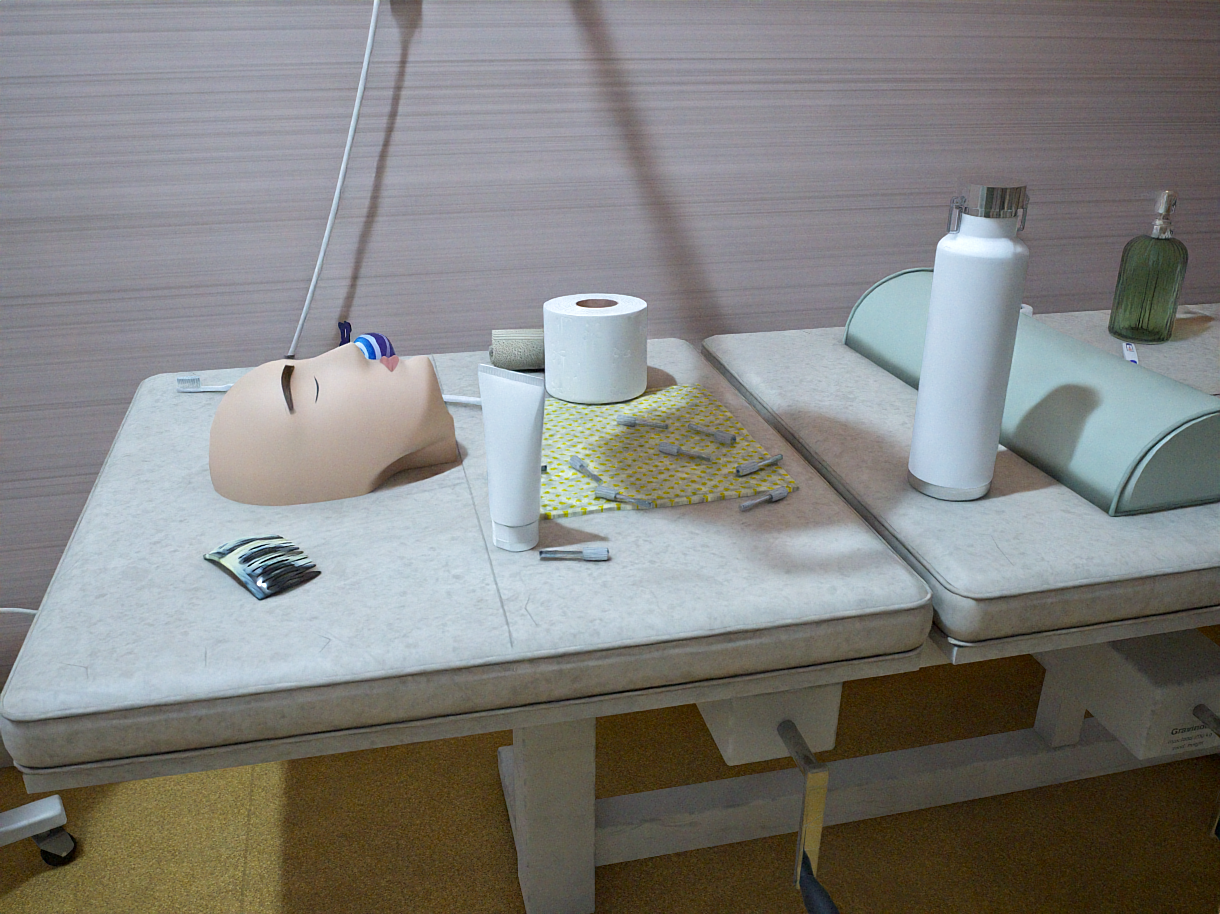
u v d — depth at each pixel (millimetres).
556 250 1450
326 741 740
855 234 1541
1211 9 1526
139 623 758
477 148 1372
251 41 1262
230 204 1330
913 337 1218
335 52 1288
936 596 844
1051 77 1512
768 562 845
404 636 747
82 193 1285
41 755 686
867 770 1319
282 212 1349
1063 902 1341
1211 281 1718
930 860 1408
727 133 1439
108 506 925
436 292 1436
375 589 804
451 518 910
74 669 707
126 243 1320
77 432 1400
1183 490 924
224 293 1372
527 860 1203
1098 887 1363
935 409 920
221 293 1371
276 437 911
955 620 829
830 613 793
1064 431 981
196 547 860
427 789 1529
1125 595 849
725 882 1374
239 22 1250
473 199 1397
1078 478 957
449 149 1365
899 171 1517
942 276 883
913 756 1343
